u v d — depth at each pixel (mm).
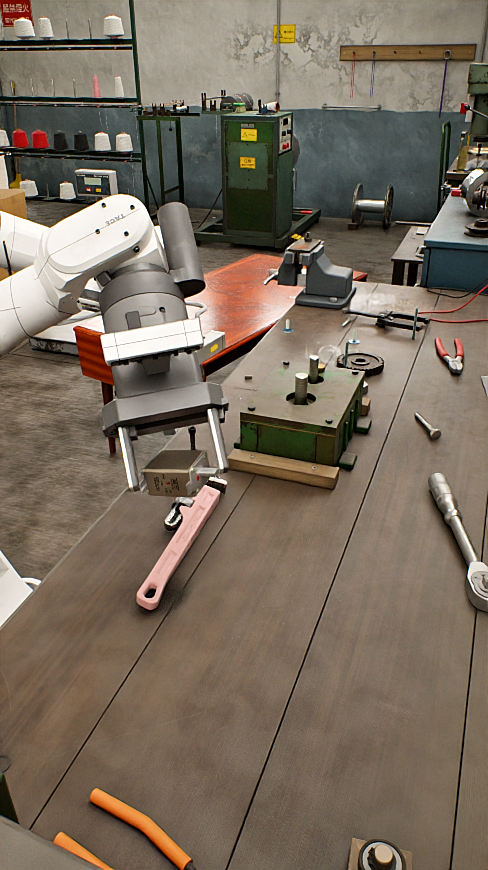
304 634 757
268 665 720
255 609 791
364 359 1373
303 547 888
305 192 6383
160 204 6956
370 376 1339
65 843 550
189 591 818
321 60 5800
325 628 764
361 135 5974
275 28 5804
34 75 6765
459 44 5385
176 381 657
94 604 801
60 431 2912
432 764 619
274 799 592
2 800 246
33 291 693
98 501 2462
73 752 634
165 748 636
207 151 6522
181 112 5842
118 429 649
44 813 584
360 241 5633
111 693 691
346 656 729
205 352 967
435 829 568
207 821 576
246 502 976
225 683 700
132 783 606
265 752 632
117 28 5503
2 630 767
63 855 226
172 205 714
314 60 5819
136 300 660
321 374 1144
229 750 634
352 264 5053
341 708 672
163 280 676
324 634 757
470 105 2386
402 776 609
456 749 632
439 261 1800
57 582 835
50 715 669
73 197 6420
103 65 6475
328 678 704
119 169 6929
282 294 2750
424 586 822
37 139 6206
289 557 871
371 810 583
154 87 6406
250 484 1020
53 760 627
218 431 655
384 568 850
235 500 981
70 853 228
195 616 783
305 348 1466
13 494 2506
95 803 585
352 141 6023
